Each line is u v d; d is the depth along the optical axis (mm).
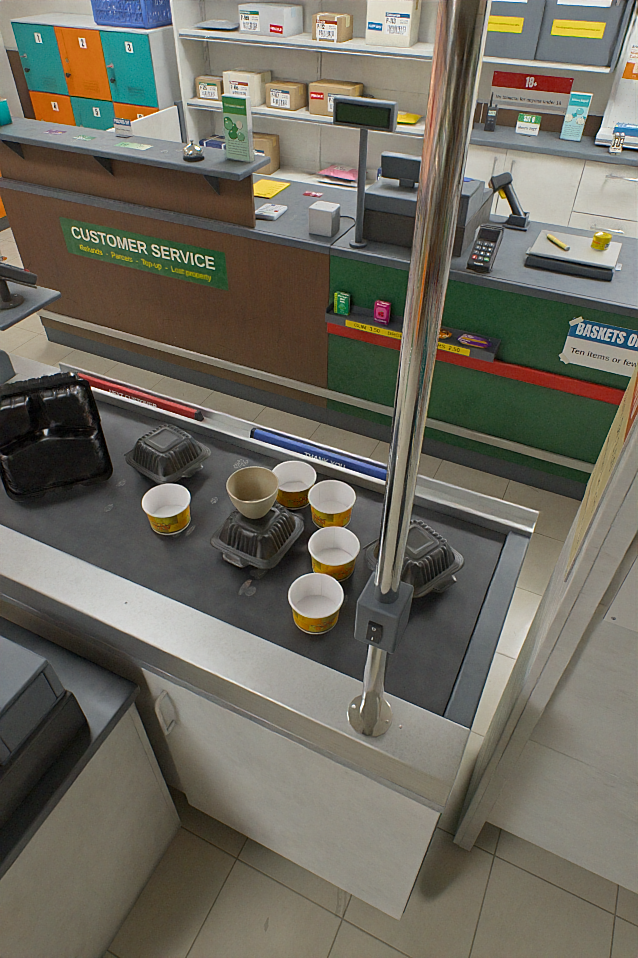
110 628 1113
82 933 1332
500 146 3298
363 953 1480
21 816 1045
